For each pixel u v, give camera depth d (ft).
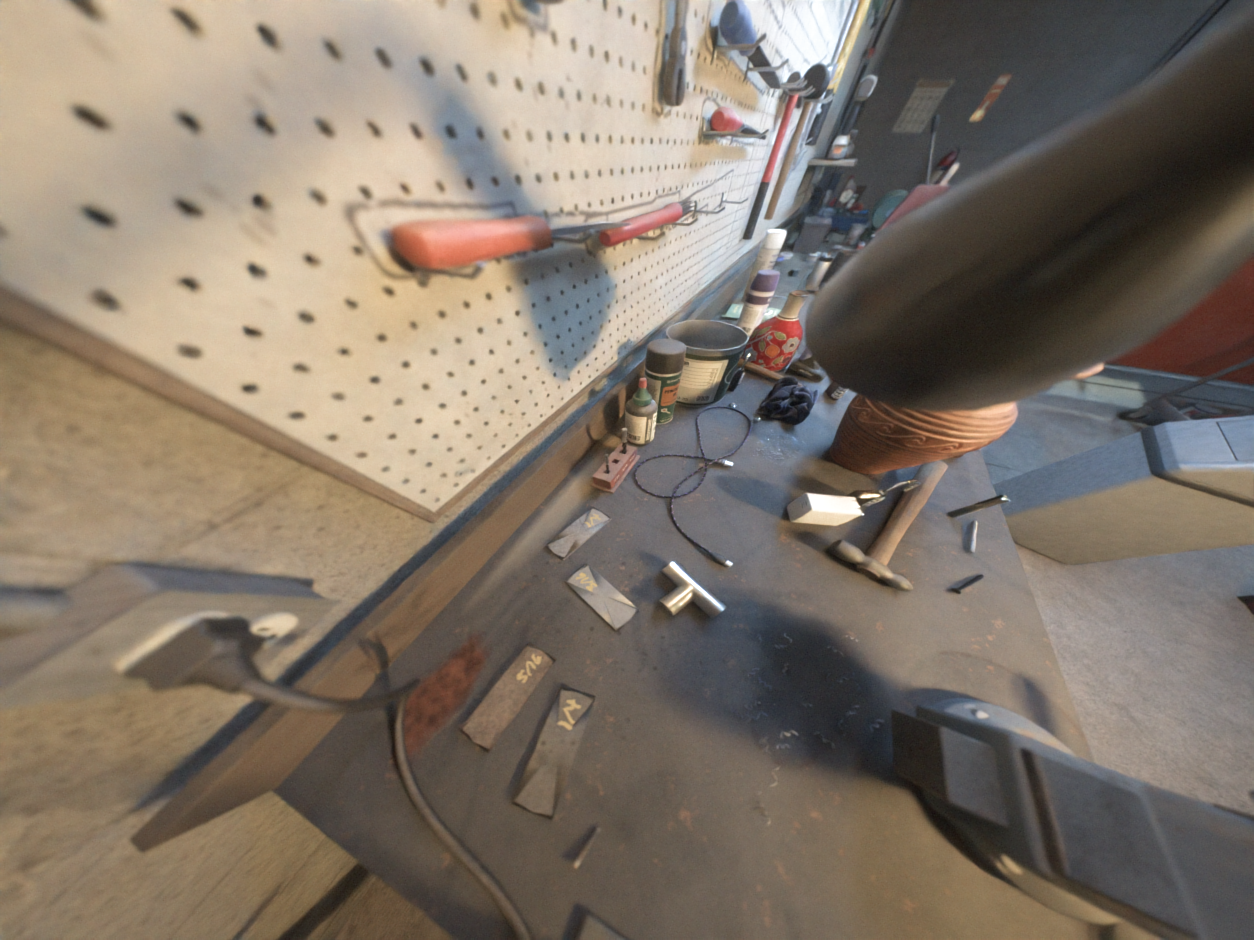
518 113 0.661
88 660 0.423
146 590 0.466
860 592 1.260
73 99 0.297
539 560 1.330
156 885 0.813
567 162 0.828
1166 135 0.276
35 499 0.415
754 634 1.144
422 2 0.467
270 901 1.280
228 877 1.019
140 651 0.458
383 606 0.947
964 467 1.772
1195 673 3.304
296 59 0.394
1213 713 3.069
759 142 2.153
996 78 8.628
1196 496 2.881
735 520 1.491
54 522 0.435
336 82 0.430
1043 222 0.347
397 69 0.476
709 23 1.095
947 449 1.253
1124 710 3.072
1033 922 0.727
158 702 0.636
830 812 0.841
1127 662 3.364
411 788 0.842
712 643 1.121
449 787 0.860
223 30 0.345
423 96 0.516
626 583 1.268
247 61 0.366
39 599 0.427
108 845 0.679
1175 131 0.272
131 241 0.354
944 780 0.688
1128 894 0.538
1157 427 3.315
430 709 0.974
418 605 1.036
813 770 0.897
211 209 0.389
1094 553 3.795
